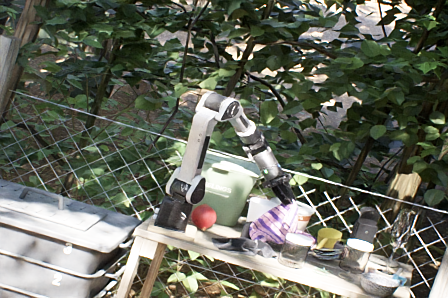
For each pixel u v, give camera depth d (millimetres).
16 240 3499
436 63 4321
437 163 4545
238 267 5771
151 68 5085
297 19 4486
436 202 4406
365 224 3775
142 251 3531
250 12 4523
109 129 5607
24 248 3502
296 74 4530
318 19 4516
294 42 4695
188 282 4935
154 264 3979
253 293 5484
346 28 4633
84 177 4458
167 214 3545
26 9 4802
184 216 3546
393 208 5168
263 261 3510
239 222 3890
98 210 3735
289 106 4785
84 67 4986
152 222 3569
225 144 4759
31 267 3499
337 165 5552
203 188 3539
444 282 4105
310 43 4846
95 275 3492
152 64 5536
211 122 3480
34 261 3479
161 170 4645
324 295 5567
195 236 3596
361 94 4286
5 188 3725
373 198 6163
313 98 4480
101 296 3634
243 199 3781
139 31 4840
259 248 3602
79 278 3479
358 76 4684
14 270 3513
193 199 3523
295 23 4503
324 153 5396
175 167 4678
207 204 3788
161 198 5872
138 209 6064
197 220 3671
